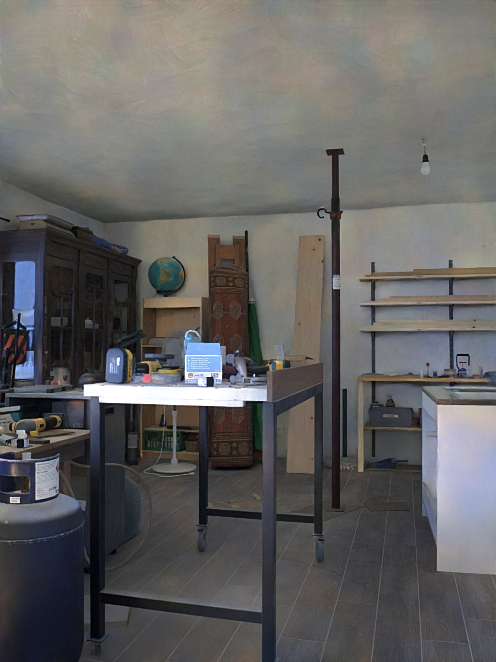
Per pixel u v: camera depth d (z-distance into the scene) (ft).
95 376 9.892
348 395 18.707
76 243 16.308
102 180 15.652
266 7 7.676
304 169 14.799
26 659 5.607
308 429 17.137
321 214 19.116
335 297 13.121
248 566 9.606
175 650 6.858
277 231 19.467
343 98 10.541
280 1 7.544
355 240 18.814
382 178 15.565
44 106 10.844
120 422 10.184
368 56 9.003
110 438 9.768
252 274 19.636
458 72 9.369
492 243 17.763
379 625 7.499
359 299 18.721
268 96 10.512
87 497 9.038
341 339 18.820
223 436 17.252
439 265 18.138
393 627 7.438
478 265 17.847
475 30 8.156
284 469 17.441
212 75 9.666
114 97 10.446
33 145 12.981
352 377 18.699
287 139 12.669
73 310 16.380
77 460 10.193
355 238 18.815
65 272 16.814
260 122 11.700
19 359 14.650
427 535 11.187
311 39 8.498
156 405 20.273
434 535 9.804
